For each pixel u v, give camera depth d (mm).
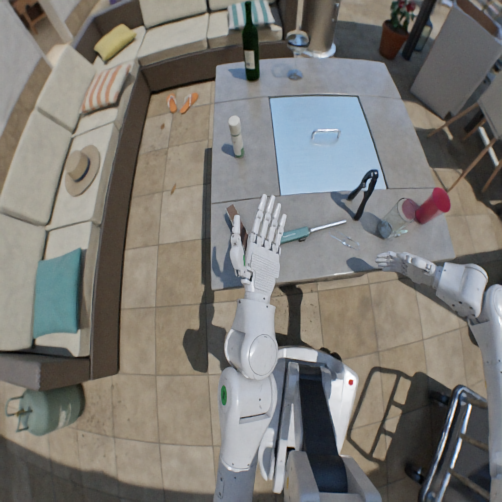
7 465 998
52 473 1038
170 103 1827
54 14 2067
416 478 904
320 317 1331
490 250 1401
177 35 1548
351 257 680
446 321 1284
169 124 1771
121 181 1423
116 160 1355
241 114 843
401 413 1155
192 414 1200
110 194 1292
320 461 472
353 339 1290
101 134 1272
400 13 1519
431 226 701
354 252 684
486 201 1519
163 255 1460
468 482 619
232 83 898
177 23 1616
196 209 1540
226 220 722
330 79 895
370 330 1299
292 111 850
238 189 751
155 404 1213
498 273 1348
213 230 715
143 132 1767
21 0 2263
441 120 1756
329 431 586
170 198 1572
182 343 1310
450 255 671
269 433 846
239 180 760
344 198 733
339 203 728
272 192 744
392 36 1734
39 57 1980
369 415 1167
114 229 1332
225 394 332
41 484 1000
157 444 1148
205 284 1402
